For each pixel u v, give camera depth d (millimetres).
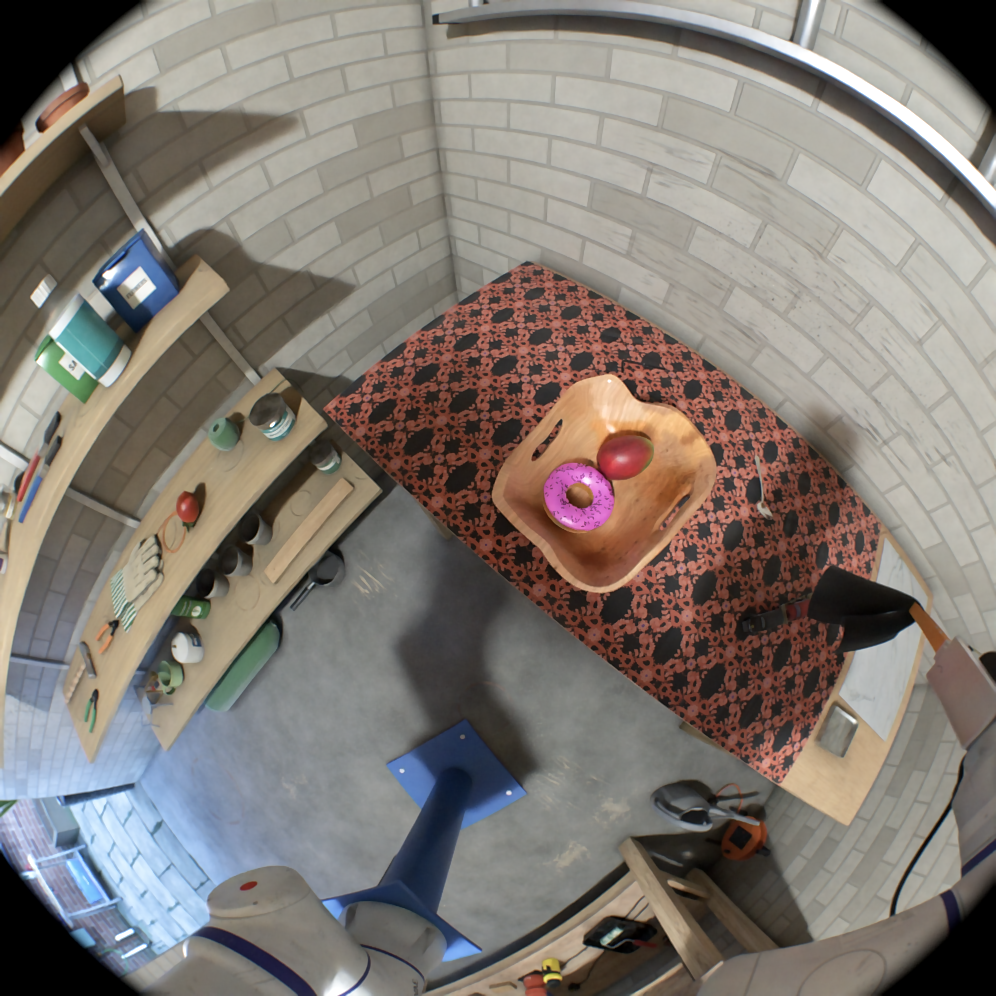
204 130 205
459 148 585
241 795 926
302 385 868
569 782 1048
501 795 1021
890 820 312
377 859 882
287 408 634
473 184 672
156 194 229
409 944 219
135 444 497
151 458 556
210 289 309
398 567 1356
